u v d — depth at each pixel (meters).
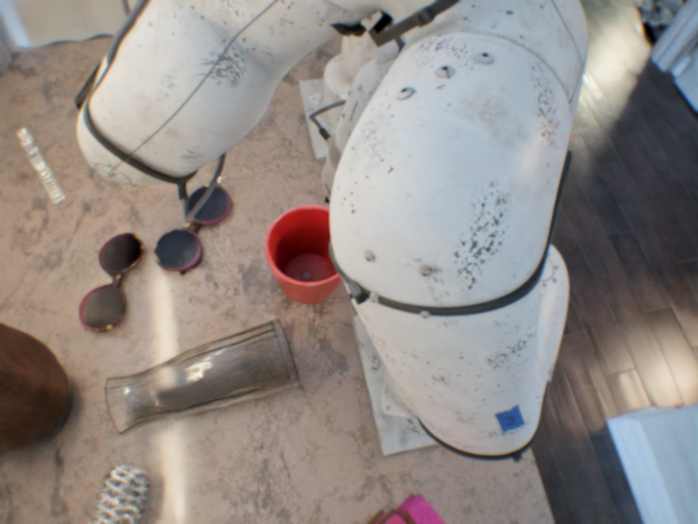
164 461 0.518
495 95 0.145
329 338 0.603
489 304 0.150
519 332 0.168
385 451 0.530
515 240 0.142
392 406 0.550
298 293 0.566
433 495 0.527
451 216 0.136
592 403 1.353
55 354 0.560
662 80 2.113
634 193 1.749
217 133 0.240
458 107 0.142
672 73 2.153
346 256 0.166
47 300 0.590
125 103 0.231
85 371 0.554
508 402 0.211
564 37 0.173
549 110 0.154
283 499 0.512
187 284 0.619
